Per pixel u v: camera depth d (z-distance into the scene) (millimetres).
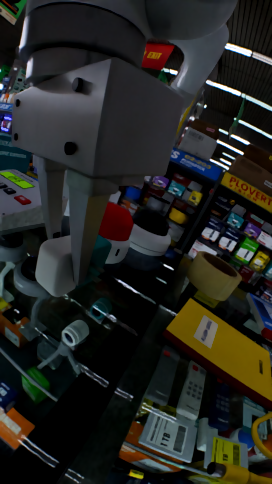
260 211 1216
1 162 416
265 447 85
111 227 240
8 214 194
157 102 67
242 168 1345
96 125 57
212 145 1417
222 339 205
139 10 51
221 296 302
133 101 59
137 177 87
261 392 142
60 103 67
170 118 78
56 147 79
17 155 450
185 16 51
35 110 85
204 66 209
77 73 55
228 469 64
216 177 1295
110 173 71
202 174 1297
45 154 88
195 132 1402
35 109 84
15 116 110
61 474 53
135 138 70
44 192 142
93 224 119
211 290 299
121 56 68
